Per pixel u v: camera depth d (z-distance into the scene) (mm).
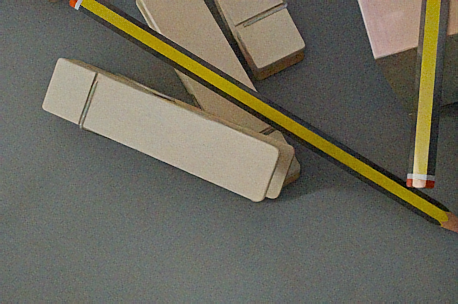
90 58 466
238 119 442
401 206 452
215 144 421
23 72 465
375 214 451
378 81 463
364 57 466
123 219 451
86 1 431
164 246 449
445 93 437
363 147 457
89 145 458
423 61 352
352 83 463
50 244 449
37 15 470
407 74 392
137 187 454
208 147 422
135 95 433
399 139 458
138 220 451
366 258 448
